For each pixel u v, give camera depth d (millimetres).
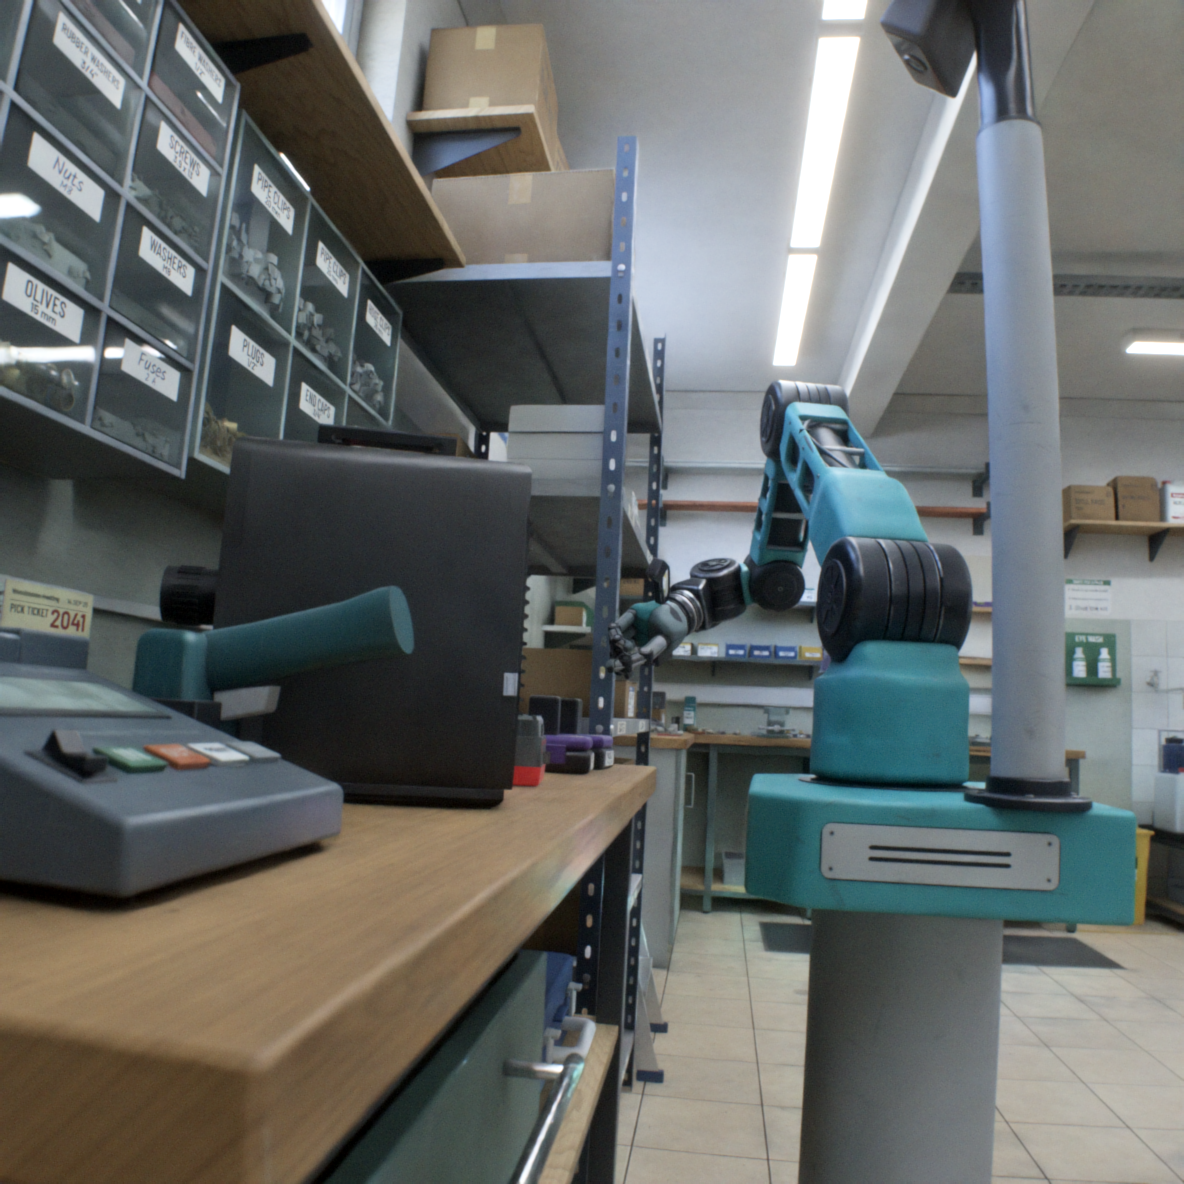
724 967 3520
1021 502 664
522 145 2054
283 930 300
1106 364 4566
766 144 2991
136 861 304
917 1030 729
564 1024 1234
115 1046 193
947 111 2482
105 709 433
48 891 324
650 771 1339
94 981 229
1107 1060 2540
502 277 1652
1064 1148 1976
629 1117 2122
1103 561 5004
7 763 311
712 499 5383
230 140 978
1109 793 4835
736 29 2464
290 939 289
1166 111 2619
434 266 1592
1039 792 630
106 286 792
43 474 933
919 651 809
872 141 2926
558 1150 944
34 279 699
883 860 643
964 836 634
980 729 4986
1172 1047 2642
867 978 752
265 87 1128
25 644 467
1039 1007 3061
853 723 798
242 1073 188
